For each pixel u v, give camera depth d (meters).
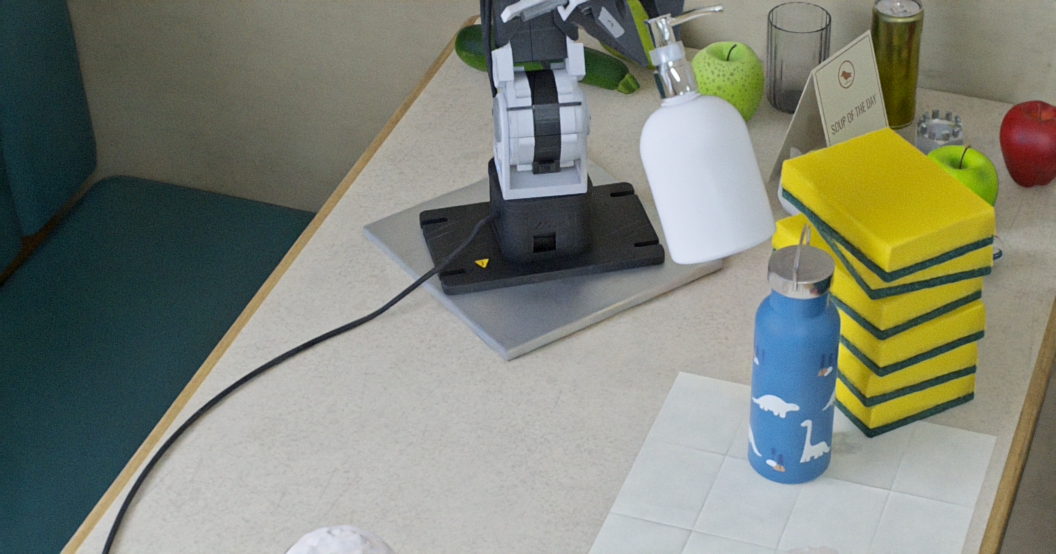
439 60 2.531
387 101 2.733
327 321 2.151
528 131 2.095
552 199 2.154
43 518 2.368
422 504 1.945
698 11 1.841
